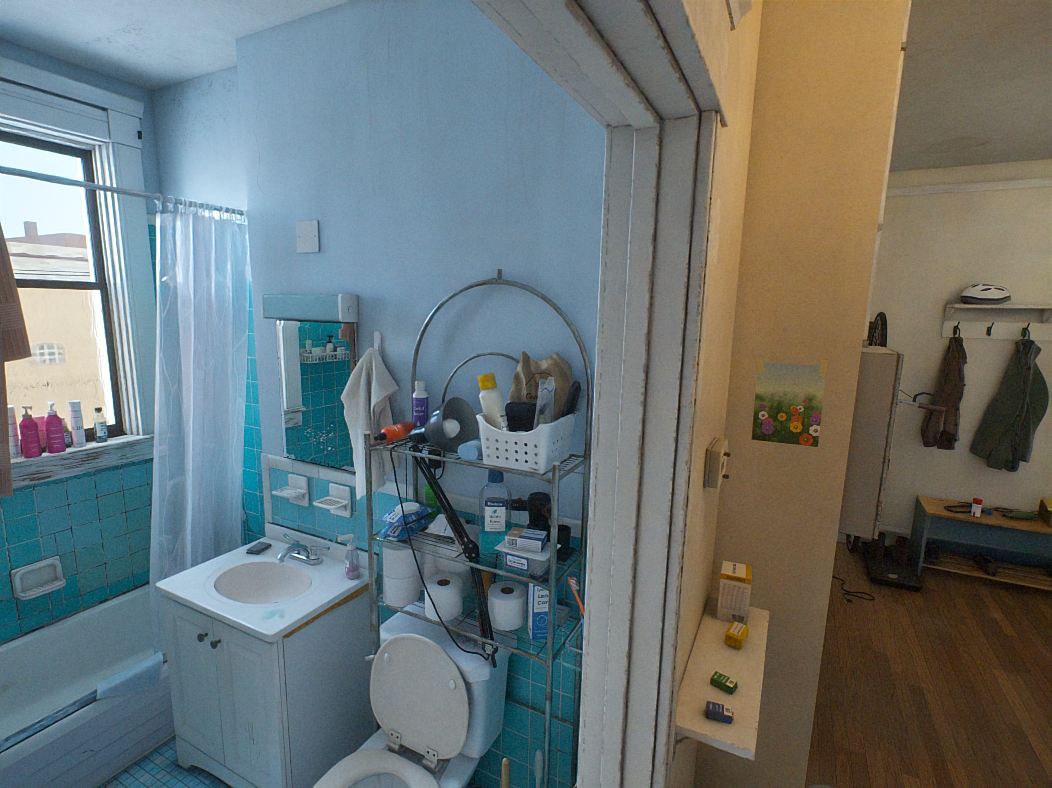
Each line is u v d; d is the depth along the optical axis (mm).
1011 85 2292
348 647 1965
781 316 1293
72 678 2401
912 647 2872
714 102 680
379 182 1804
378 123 1770
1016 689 2563
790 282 1274
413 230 1767
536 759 1691
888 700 2474
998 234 3504
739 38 962
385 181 1791
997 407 3537
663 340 769
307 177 1951
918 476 3899
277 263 2089
